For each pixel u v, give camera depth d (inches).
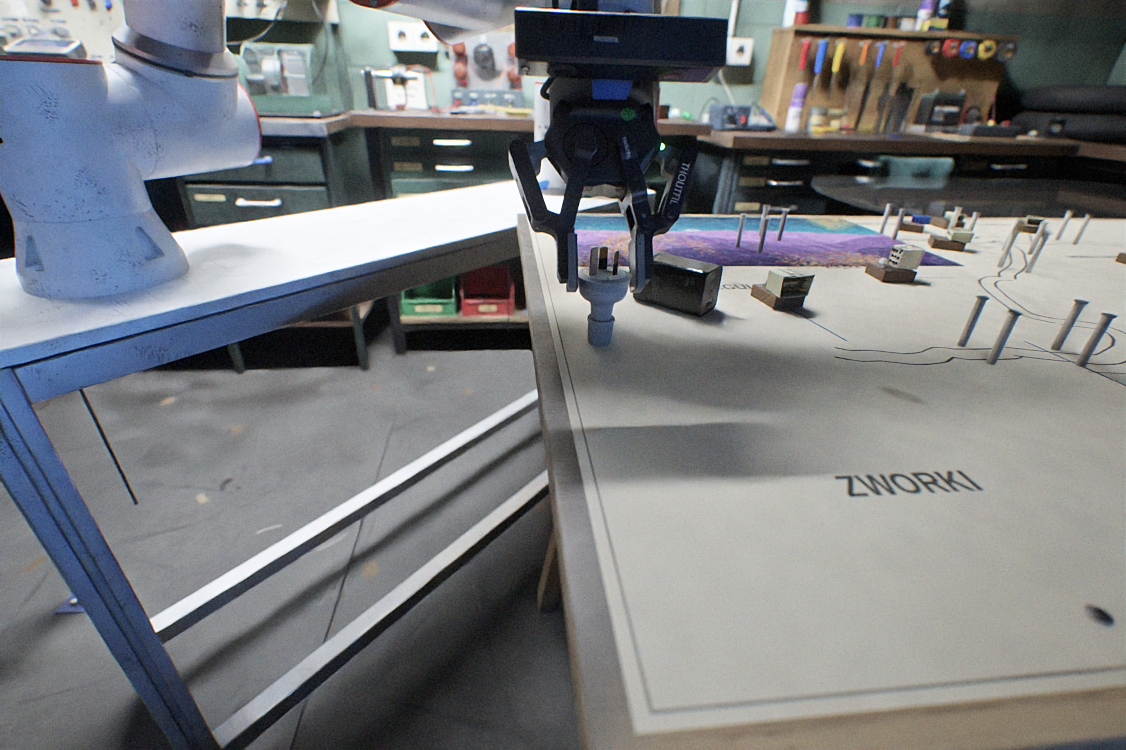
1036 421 12.53
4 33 73.68
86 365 18.82
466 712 36.34
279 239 29.49
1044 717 6.49
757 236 27.88
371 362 81.13
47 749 33.56
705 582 8.11
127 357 19.72
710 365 14.58
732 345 15.78
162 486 55.29
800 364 14.81
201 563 46.72
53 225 20.13
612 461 10.67
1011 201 52.87
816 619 7.59
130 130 21.06
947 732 6.30
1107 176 93.08
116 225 21.19
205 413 67.47
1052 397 13.59
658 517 9.31
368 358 82.27
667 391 13.24
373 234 31.09
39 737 34.15
